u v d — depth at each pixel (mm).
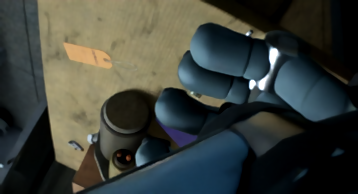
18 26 2179
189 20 462
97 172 1018
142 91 672
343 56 525
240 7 445
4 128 3839
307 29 881
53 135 1145
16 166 1455
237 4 446
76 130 1009
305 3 979
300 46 92
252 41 92
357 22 625
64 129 1043
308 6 943
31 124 1502
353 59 524
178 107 113
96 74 674
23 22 2117
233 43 92
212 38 92
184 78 110
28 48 2396
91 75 685
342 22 575
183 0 433
